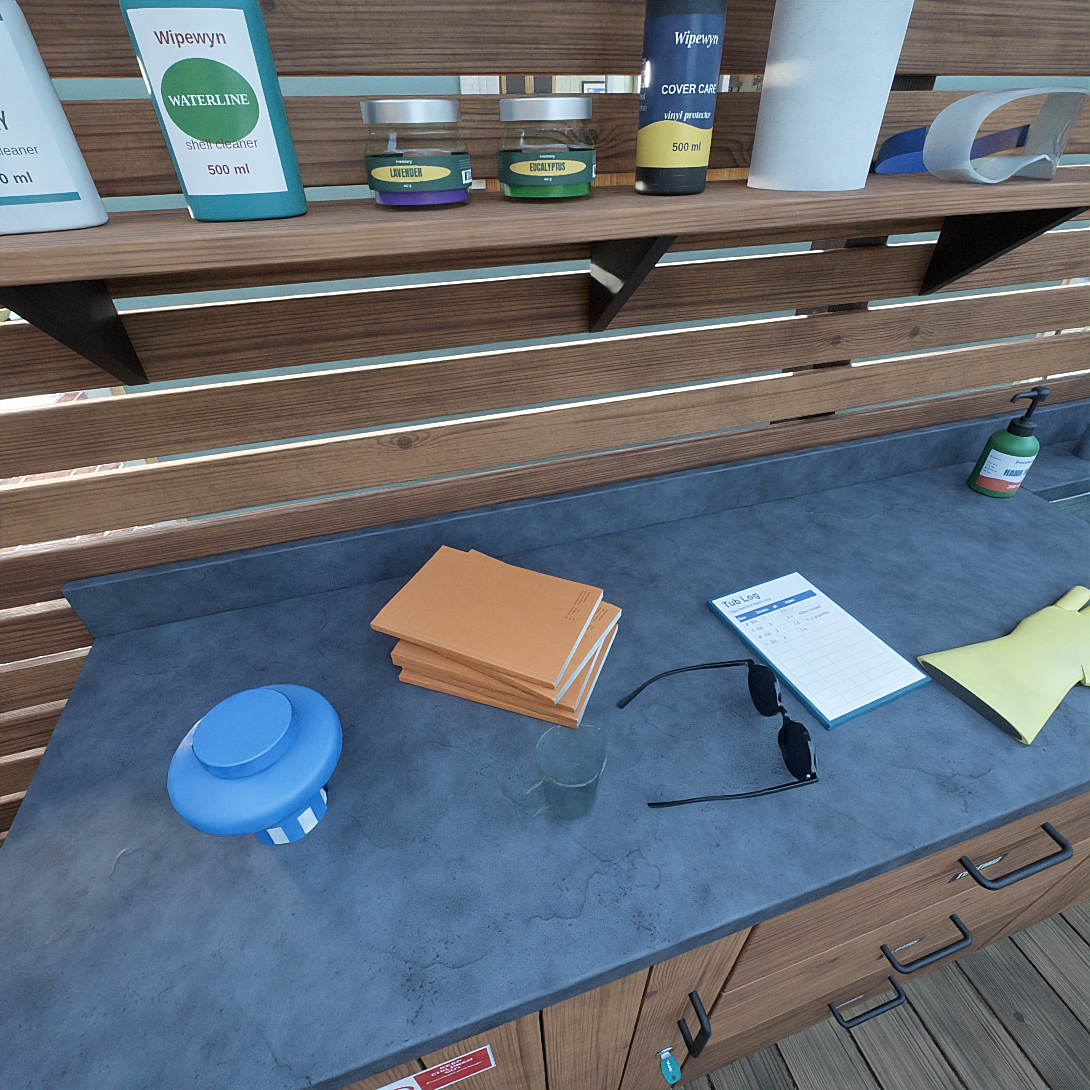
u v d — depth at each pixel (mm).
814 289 757
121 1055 388
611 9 525
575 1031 546
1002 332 902
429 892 469
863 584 766
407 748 577
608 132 581
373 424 683
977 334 889
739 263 705
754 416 849
